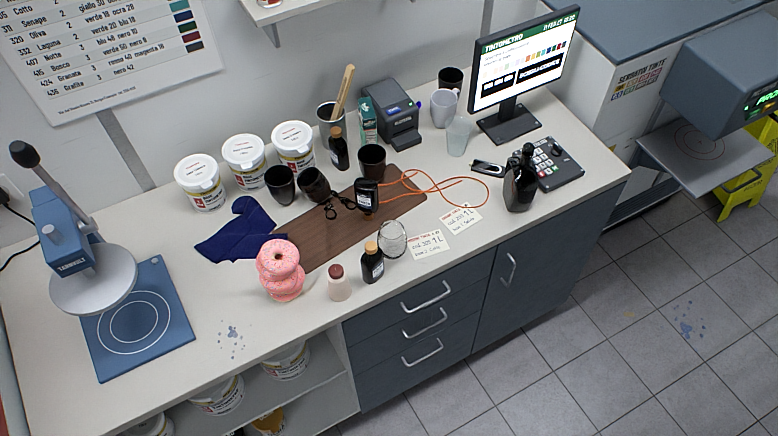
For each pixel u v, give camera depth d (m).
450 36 1.760
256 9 1.264
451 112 1.682
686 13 1.695
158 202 1.579
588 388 2.287
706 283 2.562
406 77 1.798
